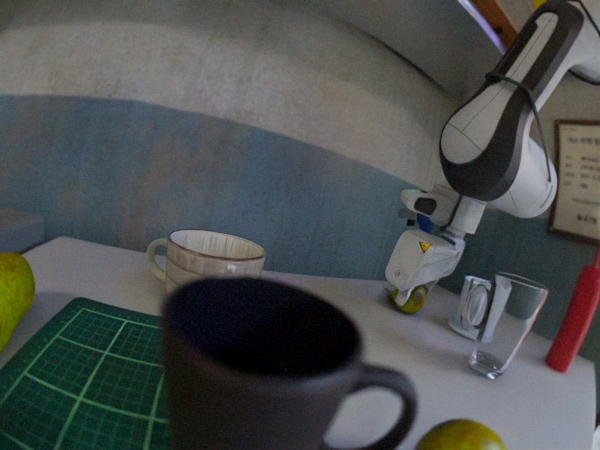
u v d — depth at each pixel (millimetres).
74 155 322
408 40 430
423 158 619
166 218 422
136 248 409
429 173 640
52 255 218
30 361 74
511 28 317
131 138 364
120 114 343
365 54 490
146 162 386
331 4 380
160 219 418
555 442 59
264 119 449
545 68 86
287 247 525
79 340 121
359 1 349
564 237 327
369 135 540
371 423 130
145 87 349
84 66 280
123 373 116
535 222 413
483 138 147
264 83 430
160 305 224
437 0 264
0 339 61
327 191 531
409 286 290
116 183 371
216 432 51
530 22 83
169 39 337
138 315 188
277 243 515
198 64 375
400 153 585
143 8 289
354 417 136
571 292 286
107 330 149
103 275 234
